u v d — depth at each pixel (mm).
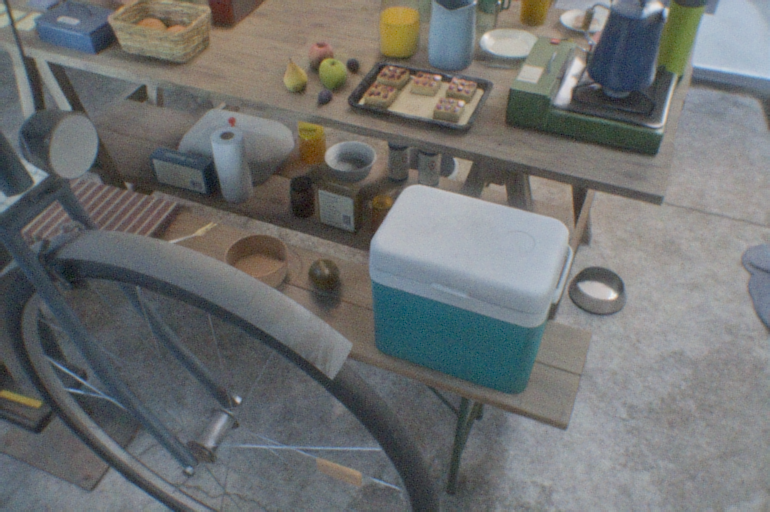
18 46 725
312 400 1977
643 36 1444
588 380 2022
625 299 2232
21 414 1585
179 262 765
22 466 1836
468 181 1677
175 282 749
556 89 1567
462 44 1741
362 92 1699
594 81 1542
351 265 1726
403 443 812
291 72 1686
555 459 1841
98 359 885
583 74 1634
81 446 1862
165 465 1835
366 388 787
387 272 1349
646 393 1989
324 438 1890
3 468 1832
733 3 3262
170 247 781
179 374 2045
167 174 2226
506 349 1355
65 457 1839
